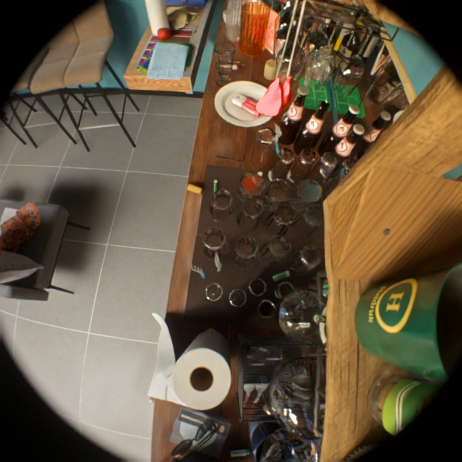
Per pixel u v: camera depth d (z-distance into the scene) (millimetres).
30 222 1174
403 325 99
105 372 1305
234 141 804
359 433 124
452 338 115
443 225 137
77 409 1207
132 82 938
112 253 1549
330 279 161
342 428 125
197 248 671
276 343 494
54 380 1251
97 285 1474
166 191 1722
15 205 1211
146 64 912
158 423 520
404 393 102
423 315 88
